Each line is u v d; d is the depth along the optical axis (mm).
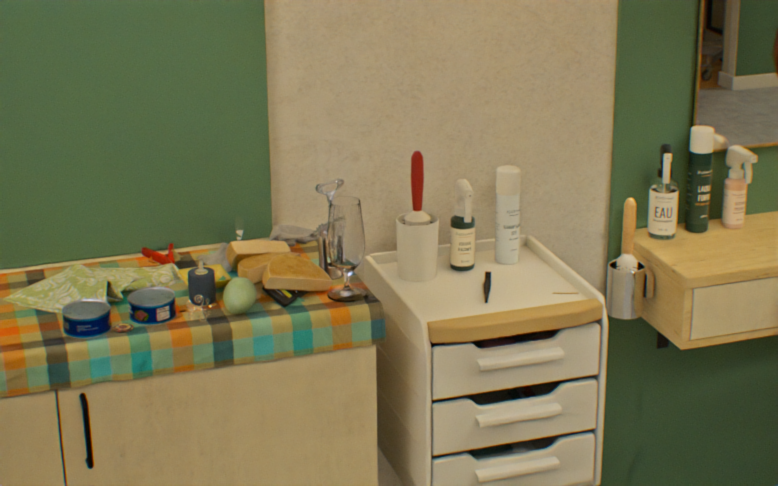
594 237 3334
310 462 2811
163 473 2724
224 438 2739
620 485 3563
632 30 3170
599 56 3189
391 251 3079
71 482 2673
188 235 3015
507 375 2812
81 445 2655
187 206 2993
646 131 3262
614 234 3324
